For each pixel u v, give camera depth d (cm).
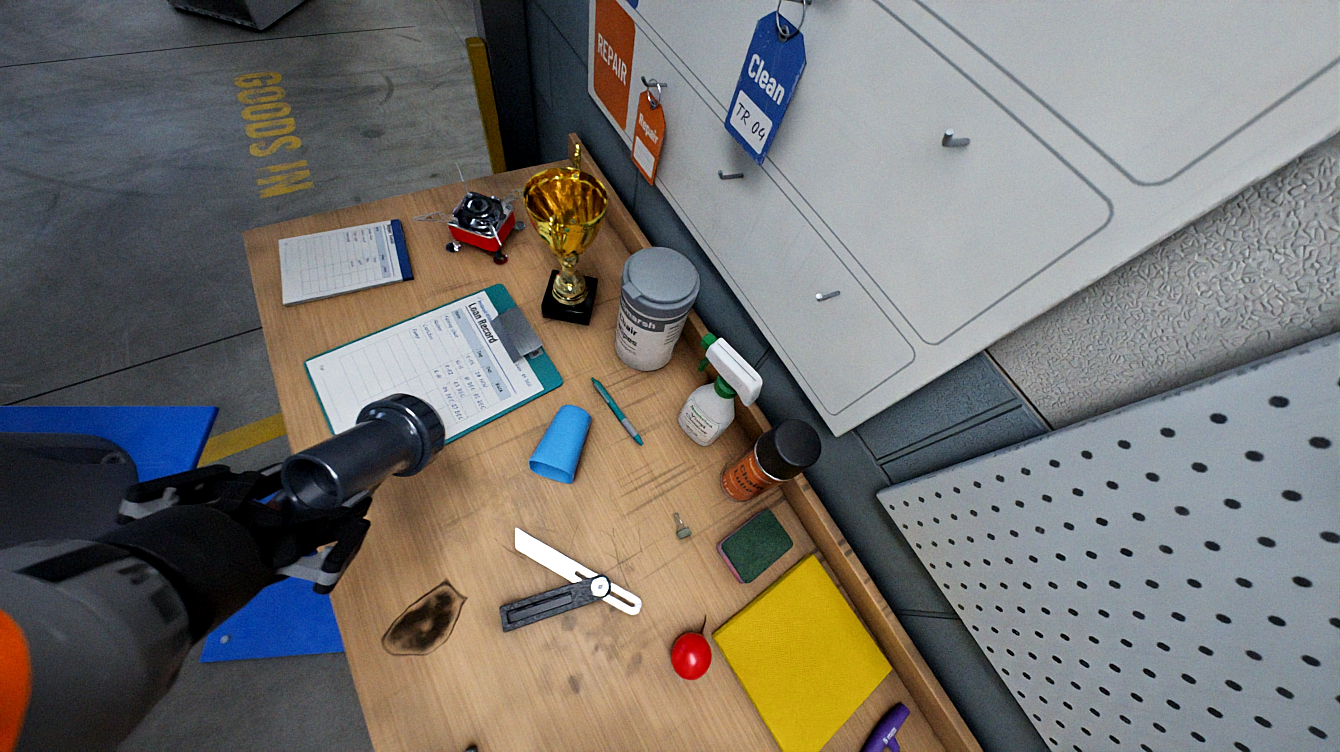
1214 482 23.6
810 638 57.1
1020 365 32.1
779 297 51.9
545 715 48.8
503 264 75.5
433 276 71.7
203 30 195.6
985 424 36.5
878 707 56.3
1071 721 38.2
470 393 63.6
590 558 57.5
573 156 88.1
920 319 36.6
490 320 69.7
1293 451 20.4
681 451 67.0
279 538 26.8
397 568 52.2
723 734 51.5
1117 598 30.7
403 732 45.4
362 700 45.8
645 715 50.8
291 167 170.0
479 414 62.5
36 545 16.5
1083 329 27.7
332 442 34.4
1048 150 24.5
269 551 25.5
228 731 94.9
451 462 59.2
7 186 141.2
